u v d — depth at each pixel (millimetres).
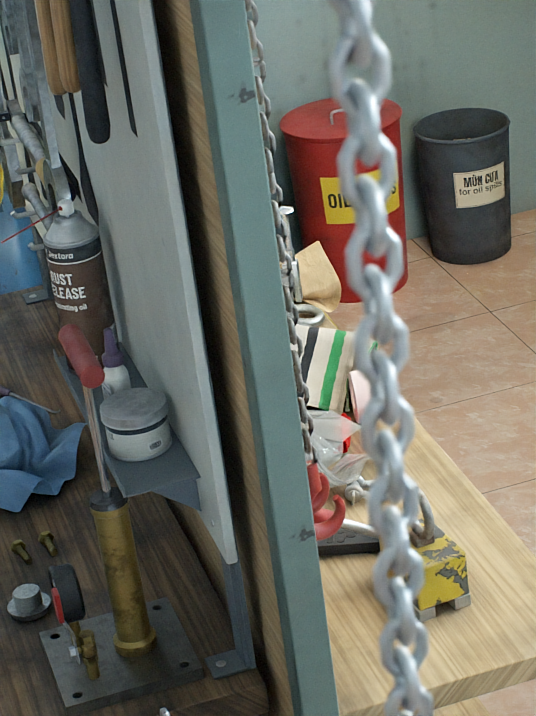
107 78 1899
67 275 2124
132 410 1976
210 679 1995
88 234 2118
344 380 2474
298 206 4784
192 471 1950
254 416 1750
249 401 1755
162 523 2298
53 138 2162
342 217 4697
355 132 499
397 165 4716
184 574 2188
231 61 1583
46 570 2234
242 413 1811
